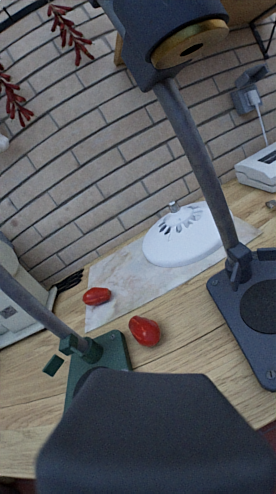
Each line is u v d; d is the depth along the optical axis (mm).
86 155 552
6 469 175
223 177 656
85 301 444
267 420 141
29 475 163
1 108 443
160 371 258
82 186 588
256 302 250
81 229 645
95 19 383
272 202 404
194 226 445
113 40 421
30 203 580
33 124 487
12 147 497
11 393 331
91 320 426
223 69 500
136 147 568
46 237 636
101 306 451
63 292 607
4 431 246
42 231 620
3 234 590
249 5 300
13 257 491
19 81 422
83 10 365
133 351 311
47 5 334
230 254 268
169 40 87
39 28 365
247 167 504
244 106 519
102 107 503
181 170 622
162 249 461
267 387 160
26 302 240
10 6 311
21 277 507
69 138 522
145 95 508
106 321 401
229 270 290
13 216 585
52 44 395
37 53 398
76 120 509
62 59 422
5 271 227
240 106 530
